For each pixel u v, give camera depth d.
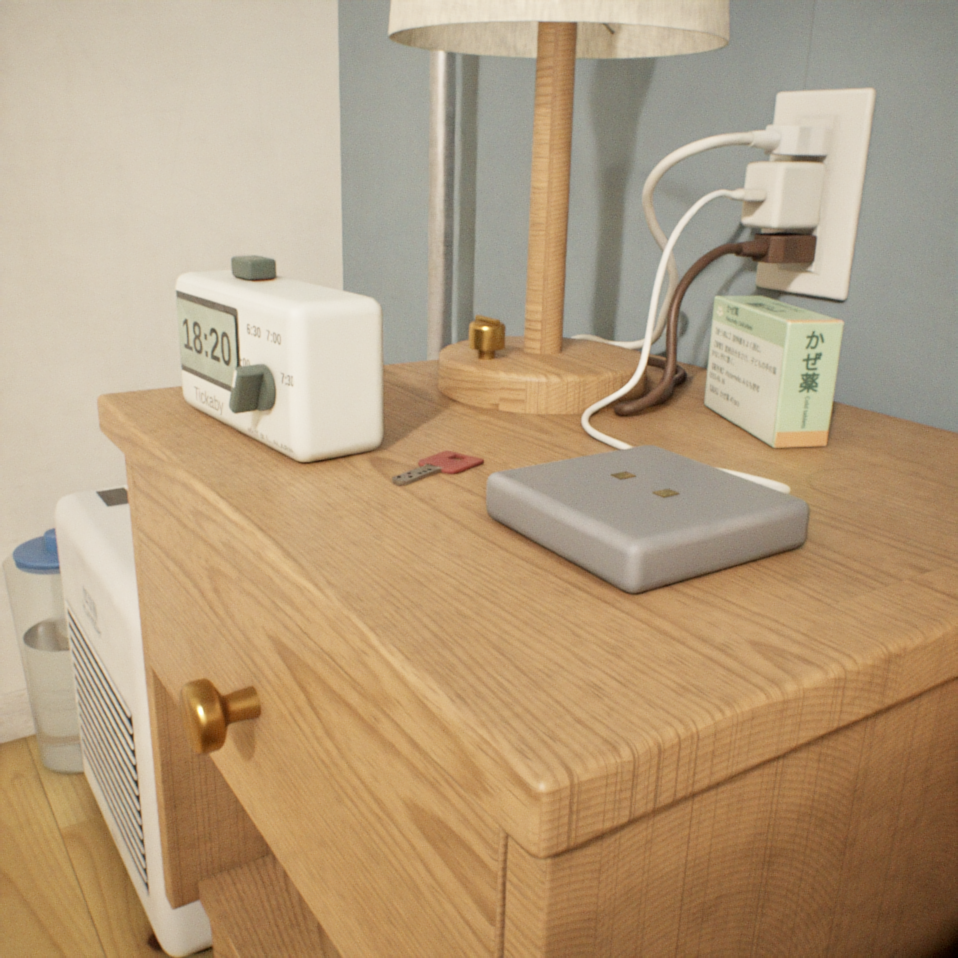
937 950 0.403
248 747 0.456
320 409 0.447
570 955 0.268
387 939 0.348
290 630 0.384
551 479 0.380
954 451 0.503
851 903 0.350
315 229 1.138
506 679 0.274
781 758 0.299
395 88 1.004
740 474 0.446
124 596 0.722
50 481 1.053
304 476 0.439
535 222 0.578
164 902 0.768
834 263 0.592
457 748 0.259
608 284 0.775
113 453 1.082
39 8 0.928
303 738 0.390
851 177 0.573
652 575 0.326
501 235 0.886
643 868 0.276
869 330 0.585
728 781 0.287
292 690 0.392
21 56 0.931
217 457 0.463
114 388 1.063
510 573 0.343
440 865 0.302
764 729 0.272
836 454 0.493
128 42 0.978
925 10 0.527
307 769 0.392
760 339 0.508
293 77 1.076
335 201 1.142
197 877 0.676
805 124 0.591
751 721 0.267
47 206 0.978
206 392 0.518
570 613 0.314
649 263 0.732
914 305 0.558
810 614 0.318
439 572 0.342
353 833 0.360
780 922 0.326
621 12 0.467
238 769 0.476
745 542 0.348
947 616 0.319
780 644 0.297
